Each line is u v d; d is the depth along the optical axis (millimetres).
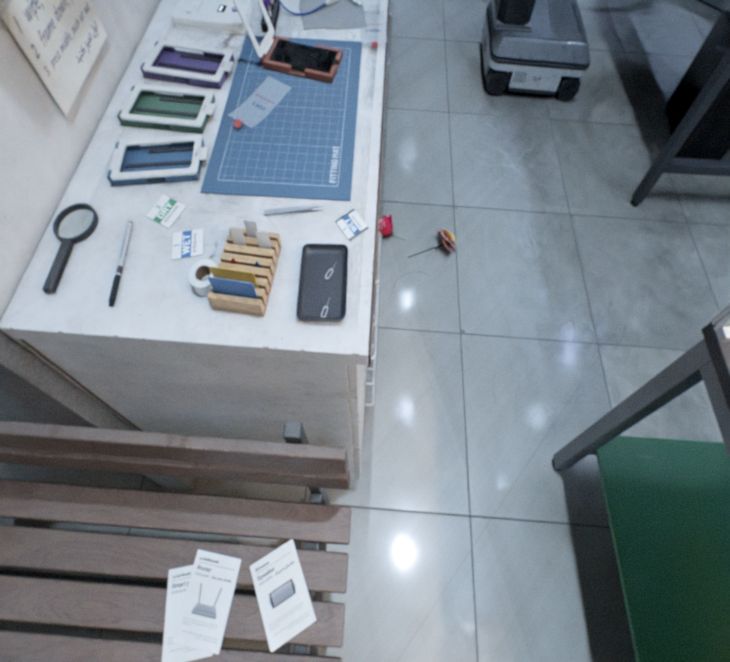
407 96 2293
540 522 1356
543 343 1641
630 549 1108
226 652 813
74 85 753
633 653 1207
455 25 2609
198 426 960
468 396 1538
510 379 1571
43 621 828
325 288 662
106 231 707
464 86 2342
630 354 1628
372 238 714
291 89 880
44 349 686
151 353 671
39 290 653
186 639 819
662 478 1191
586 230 1900
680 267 1822
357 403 802
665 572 1086
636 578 1079
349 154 798
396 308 1697
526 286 1758
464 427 1487
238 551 890
